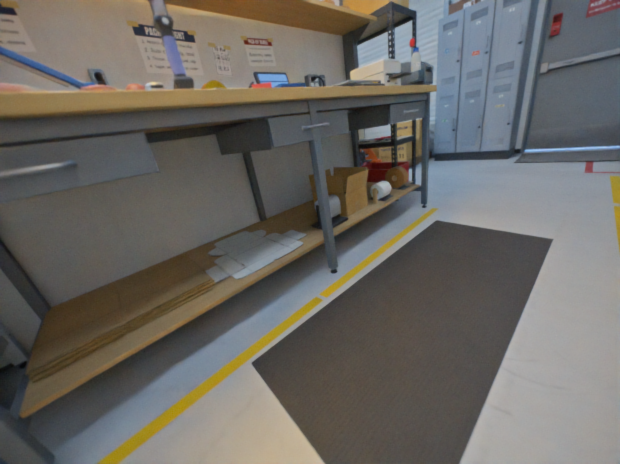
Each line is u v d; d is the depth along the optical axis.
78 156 0.551
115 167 0.599
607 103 2.669
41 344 0.751
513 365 0.700
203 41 1.293
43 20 0.918
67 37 0.967
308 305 1.086
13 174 0.465
